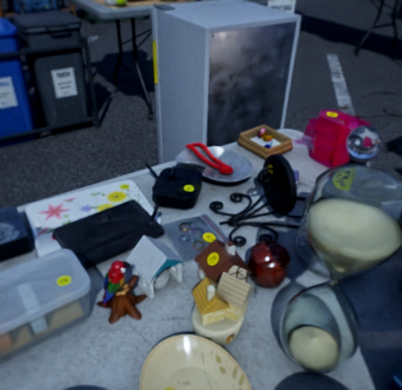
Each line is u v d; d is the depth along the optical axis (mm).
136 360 488
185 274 607
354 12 6138
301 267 625
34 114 2815
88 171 2218
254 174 847
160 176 770
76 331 520
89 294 570
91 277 597
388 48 4481
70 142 2490
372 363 493
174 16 1597
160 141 2099
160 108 1974
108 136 2570
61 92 2436
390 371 485
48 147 2430
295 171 824
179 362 475
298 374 478
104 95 3140
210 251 574
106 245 622
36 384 461
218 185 809
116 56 3992
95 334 517
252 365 486
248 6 1790
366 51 4362
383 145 2561
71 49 2333
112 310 539
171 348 479
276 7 2829
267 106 1815
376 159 2409
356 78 3621
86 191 769
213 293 460
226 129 1749
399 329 535
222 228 698
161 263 539
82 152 2391
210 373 468
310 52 4282
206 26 1453
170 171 778
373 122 2847
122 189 777
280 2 2826
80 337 513
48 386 459
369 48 4465
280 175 665
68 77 2410
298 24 1664
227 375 459
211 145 1749
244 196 769
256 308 557
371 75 3699
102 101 3040
